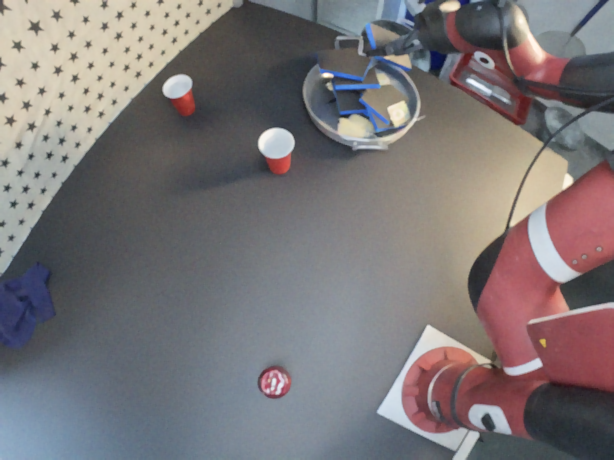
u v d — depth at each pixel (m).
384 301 0.802
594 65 0.395
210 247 0.842
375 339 0.775
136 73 0.947
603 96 0.375
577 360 0.295
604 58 0.388
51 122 0.755
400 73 0.951
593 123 1.246
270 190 0.889
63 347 0.753
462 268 0.825
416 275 0.821
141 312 0.790
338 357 0.762
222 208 0.874
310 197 0.883
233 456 0.686
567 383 0.321
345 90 0.939
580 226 0.309
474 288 0.483
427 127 0.954
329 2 1.752
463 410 0.509
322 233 0.854
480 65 1.427
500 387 0.445
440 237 0.851
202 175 0.903
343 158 0.919
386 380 0.744
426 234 0.853
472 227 0.859
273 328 0.783
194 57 1.045
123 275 0.818
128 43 0.844
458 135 0.948
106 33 0.753
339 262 0.831
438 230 0.856
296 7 1.711
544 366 0.359
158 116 0.968
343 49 0.950
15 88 0.616
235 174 0.904
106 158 0.926
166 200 0.881
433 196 0.886
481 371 0.547
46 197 0.866
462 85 1.280
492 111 0.983
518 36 0.432
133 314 0.788
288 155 0.824
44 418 0.691
